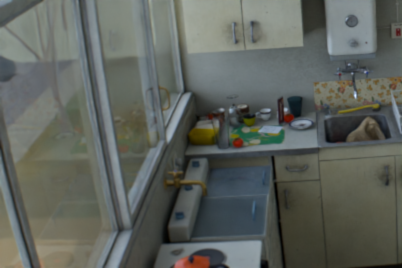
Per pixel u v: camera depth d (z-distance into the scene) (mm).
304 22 3949
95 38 2282
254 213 3031
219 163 3617
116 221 2459
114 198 2442
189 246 2707
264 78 4016
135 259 2433
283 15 3650
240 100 4038
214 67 3970
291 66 4012
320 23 3960
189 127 3769
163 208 2977
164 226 2959
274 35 3674
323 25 3965
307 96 4070
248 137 3748
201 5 3593
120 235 2450
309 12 3937
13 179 1576
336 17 3762
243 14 3628
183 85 3960
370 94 4100
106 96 2341
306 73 4032
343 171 3676
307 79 4042
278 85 4036
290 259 3795
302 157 3632
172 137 3344
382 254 3840
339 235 3781
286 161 3630
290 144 3649
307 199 3702
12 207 1579
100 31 2307
